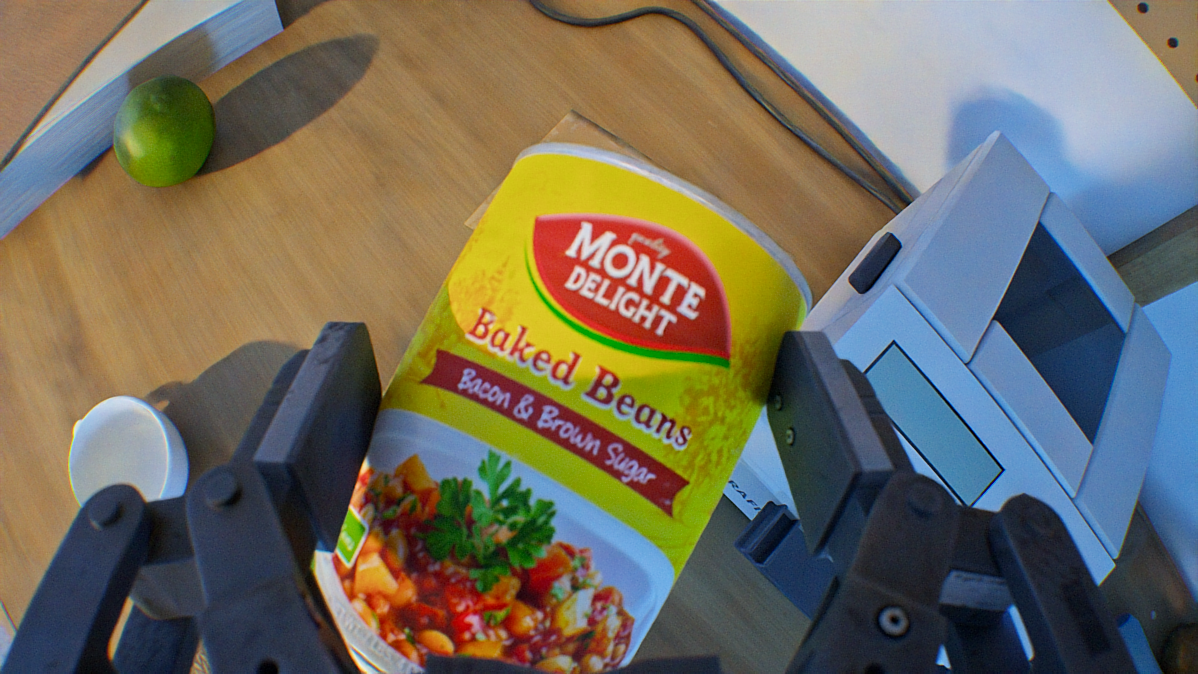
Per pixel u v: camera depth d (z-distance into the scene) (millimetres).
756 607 317
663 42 445
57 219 299
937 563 64
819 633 62
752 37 489
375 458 102
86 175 314
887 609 54
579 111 404
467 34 410
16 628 217
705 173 407
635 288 97
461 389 97
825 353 100
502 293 101
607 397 95
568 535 92
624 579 98
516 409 94
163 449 272
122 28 303
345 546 97
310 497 78
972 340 227
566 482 93
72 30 290
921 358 226
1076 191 342
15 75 270
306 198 343
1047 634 55
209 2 322
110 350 285
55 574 51
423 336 111
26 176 275
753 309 104
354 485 97
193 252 316
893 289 228
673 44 446
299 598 51
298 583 55
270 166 345
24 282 281
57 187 305
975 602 71
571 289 97
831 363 98
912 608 54
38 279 284
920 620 52
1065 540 65
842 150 445
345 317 325
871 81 429
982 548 71
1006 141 283
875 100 438
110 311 292
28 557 232
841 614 54
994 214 258
